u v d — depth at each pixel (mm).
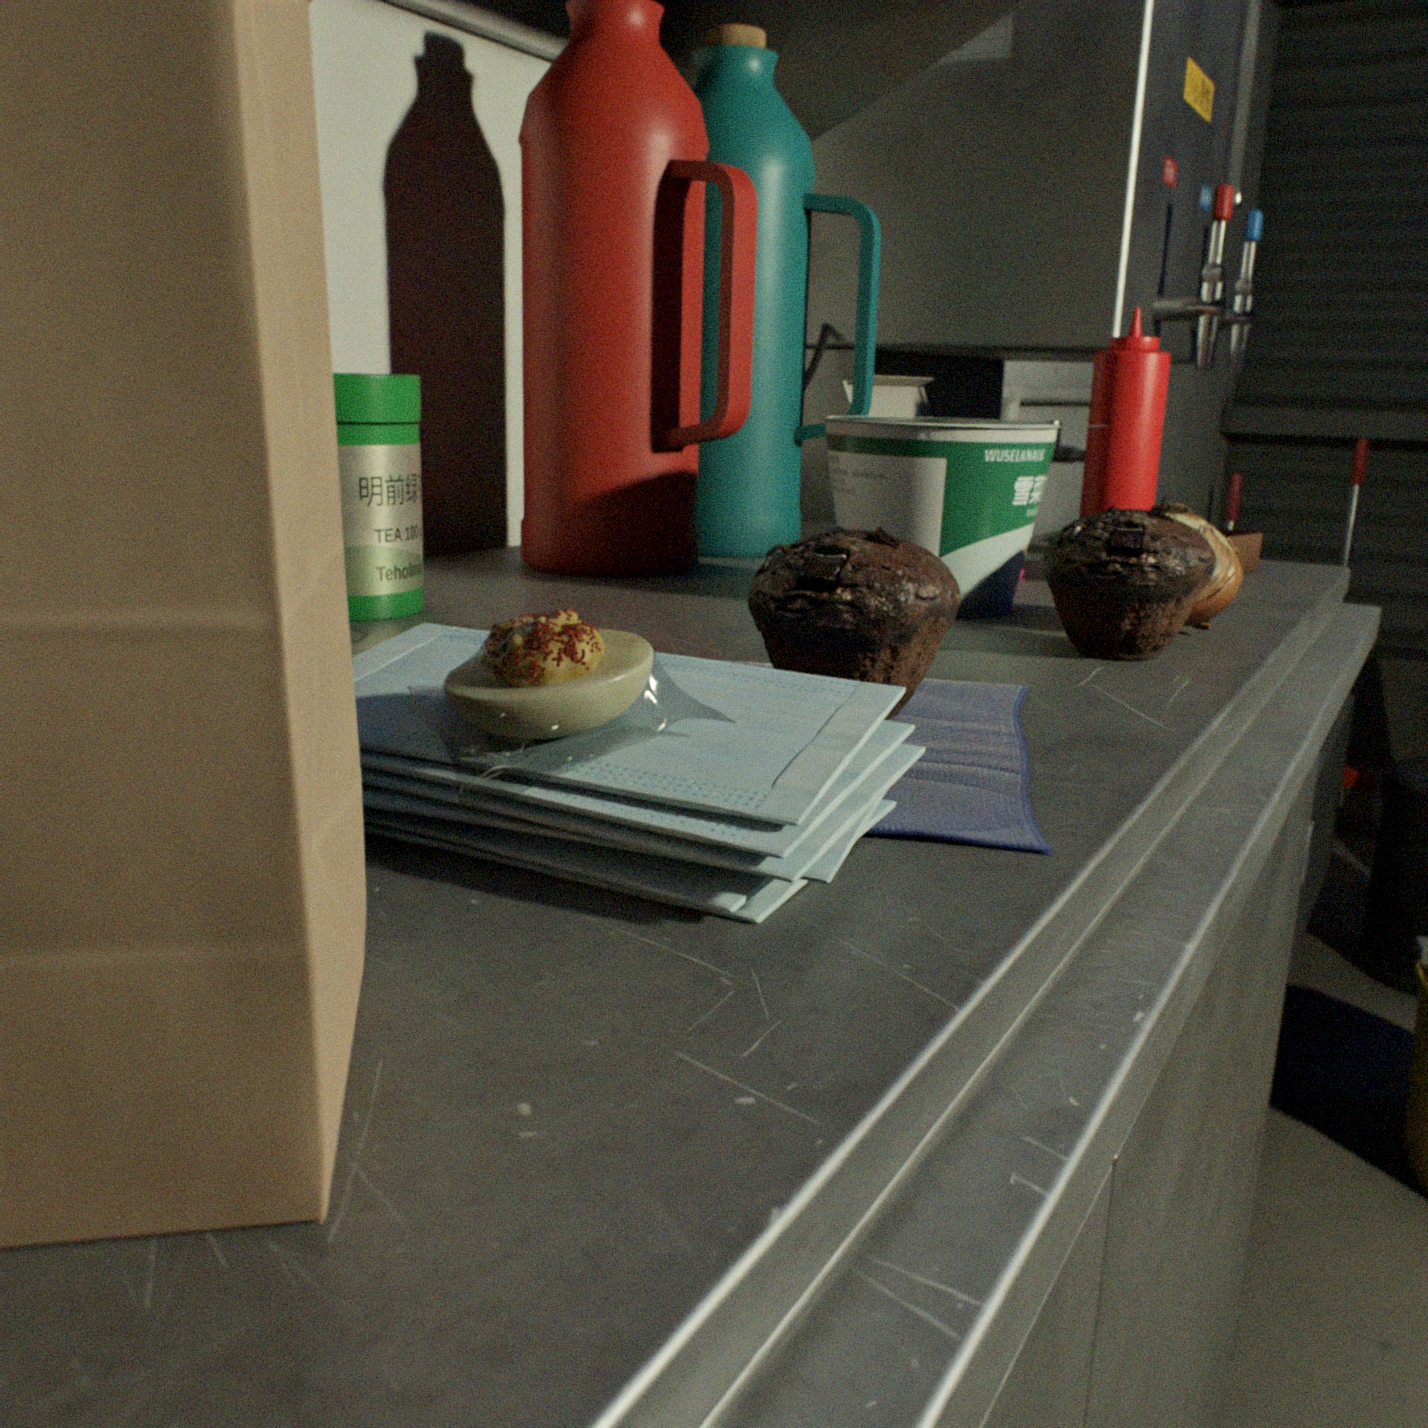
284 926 193
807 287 978
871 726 374
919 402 1134
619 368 836
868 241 939
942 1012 281
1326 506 3775
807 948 310
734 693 397
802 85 1031
